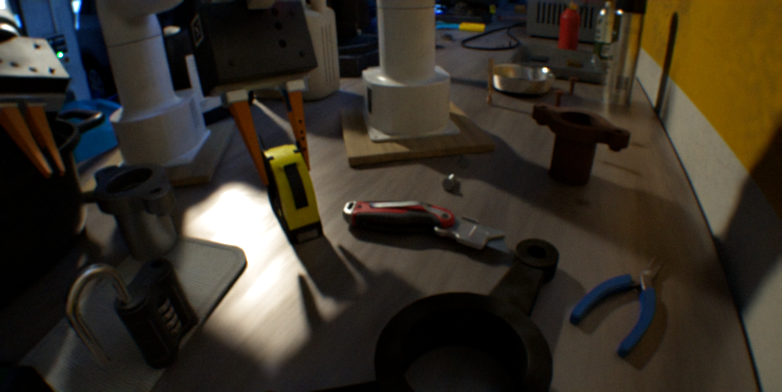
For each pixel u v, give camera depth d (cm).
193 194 44.7
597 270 30.4
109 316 26.6
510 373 22.4
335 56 76.2
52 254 30.8
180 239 36.0
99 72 384.6
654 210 37.7
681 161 49.6
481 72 93.2
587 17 136.2
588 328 25.2
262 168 34.5
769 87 25.3
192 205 42.4
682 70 53.5
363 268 32.5
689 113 48.3
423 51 50.0
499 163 48.8
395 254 34.0
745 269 25.7
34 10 232.0
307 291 30.2
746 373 19.3
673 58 59.5
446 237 35.8
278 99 77.7
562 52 110.0
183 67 58.6
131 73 43.7
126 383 21.4
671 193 40.5
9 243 25.8
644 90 84.2
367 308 28.5
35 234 28.5
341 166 49.6
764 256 23.1
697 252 31.0
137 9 38.2
